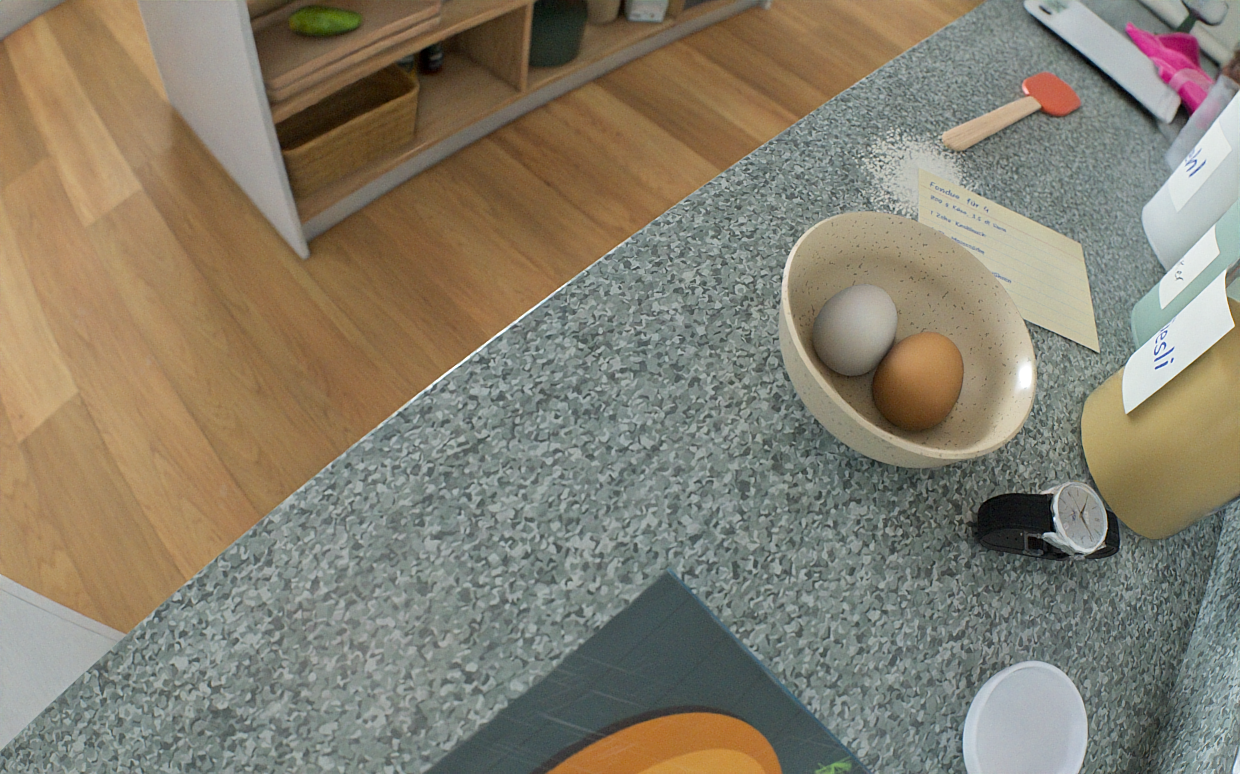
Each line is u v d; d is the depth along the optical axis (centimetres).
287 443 124.3
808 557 31.0
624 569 29.6
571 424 32.7
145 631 24.6
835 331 32.9
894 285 37.4
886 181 45.0
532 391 33.2
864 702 27.9
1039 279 42.9
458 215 156.9
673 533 30.8
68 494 110.2
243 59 100.2
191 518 113.7
